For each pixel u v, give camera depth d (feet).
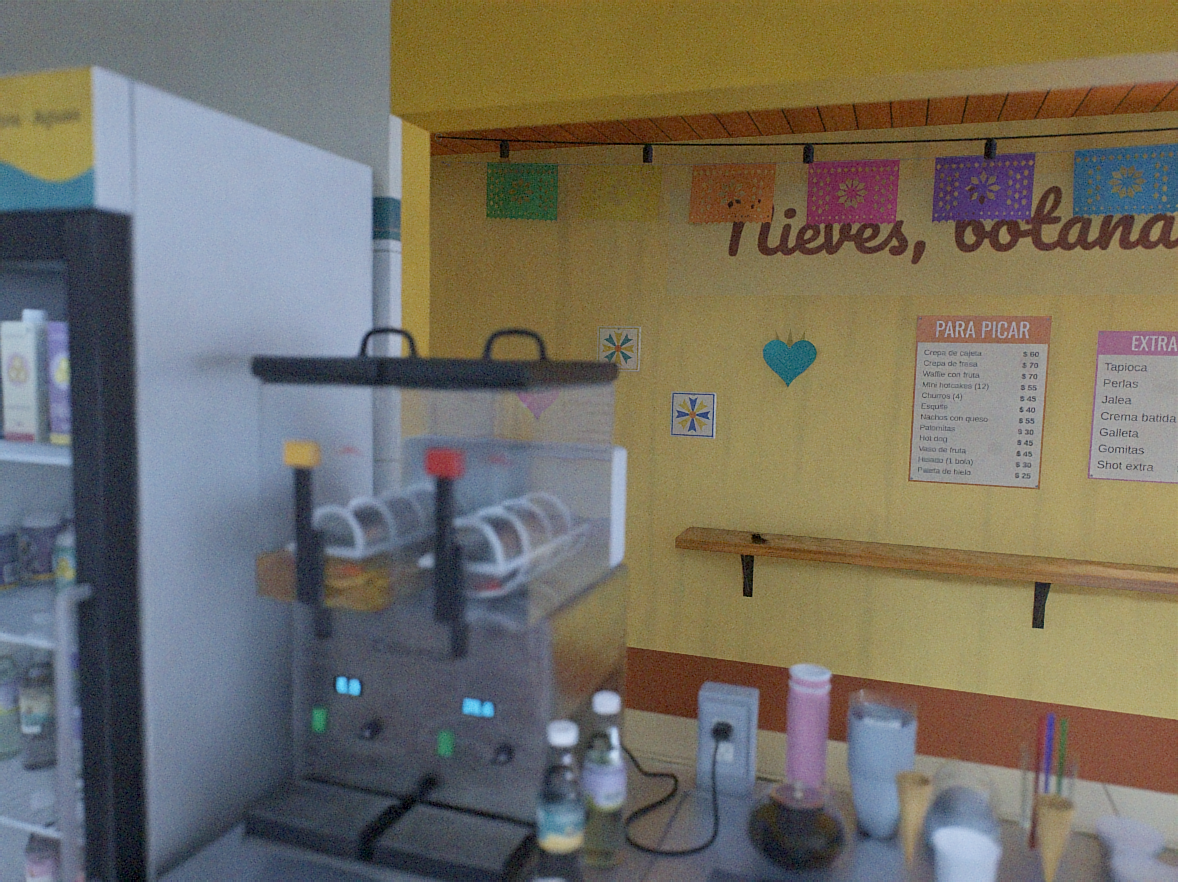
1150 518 8.344
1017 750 8.895
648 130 9.104
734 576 9.707
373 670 4.292
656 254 9.705
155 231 3.943
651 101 5.133
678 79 4.912
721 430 9.624
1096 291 8.336
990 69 4.449
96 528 3.781
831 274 9.111
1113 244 8.259
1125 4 4.190
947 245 8.728
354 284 5.374
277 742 4.916
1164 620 8.374
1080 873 4.183
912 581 9.097
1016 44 4.353
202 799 4.397
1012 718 8.886
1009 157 8.358
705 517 9.761
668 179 9.594
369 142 5.583
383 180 5.572
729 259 9.442
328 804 4.211
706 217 9.327
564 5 5.093
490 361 3.661
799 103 5.111
